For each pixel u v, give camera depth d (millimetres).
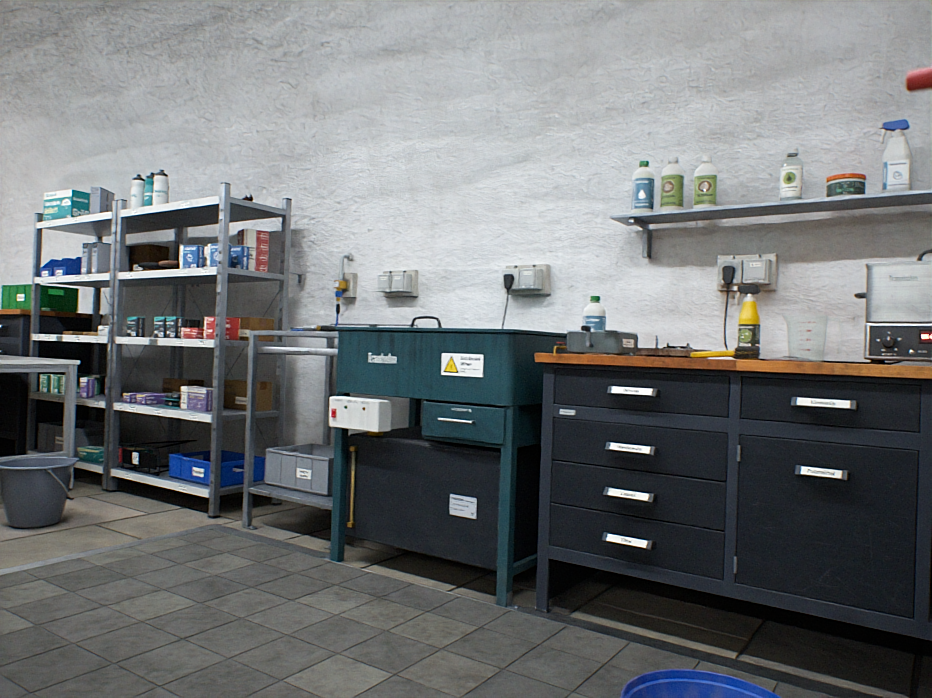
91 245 4177
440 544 2532
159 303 4622
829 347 2431
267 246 3733
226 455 3896
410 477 2615
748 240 2598
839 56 2305
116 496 3815
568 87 2817
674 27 2493
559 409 2295
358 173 3554
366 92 3301
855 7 2213
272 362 4001
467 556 2467
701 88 2562
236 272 3485
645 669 1903
